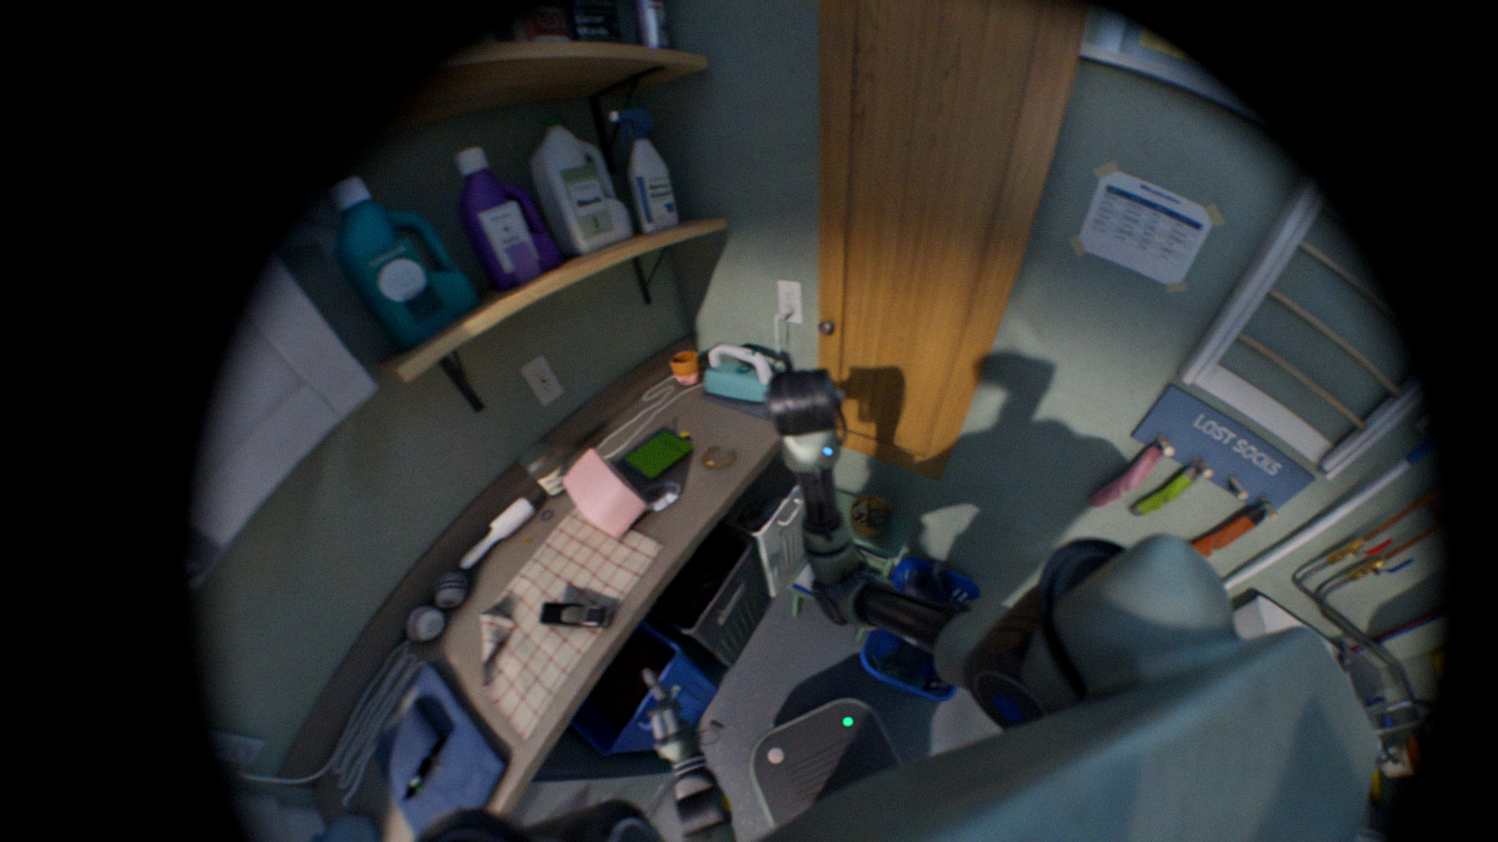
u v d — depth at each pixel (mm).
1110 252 393
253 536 212
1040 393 686
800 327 843
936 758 137
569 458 804
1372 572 369
